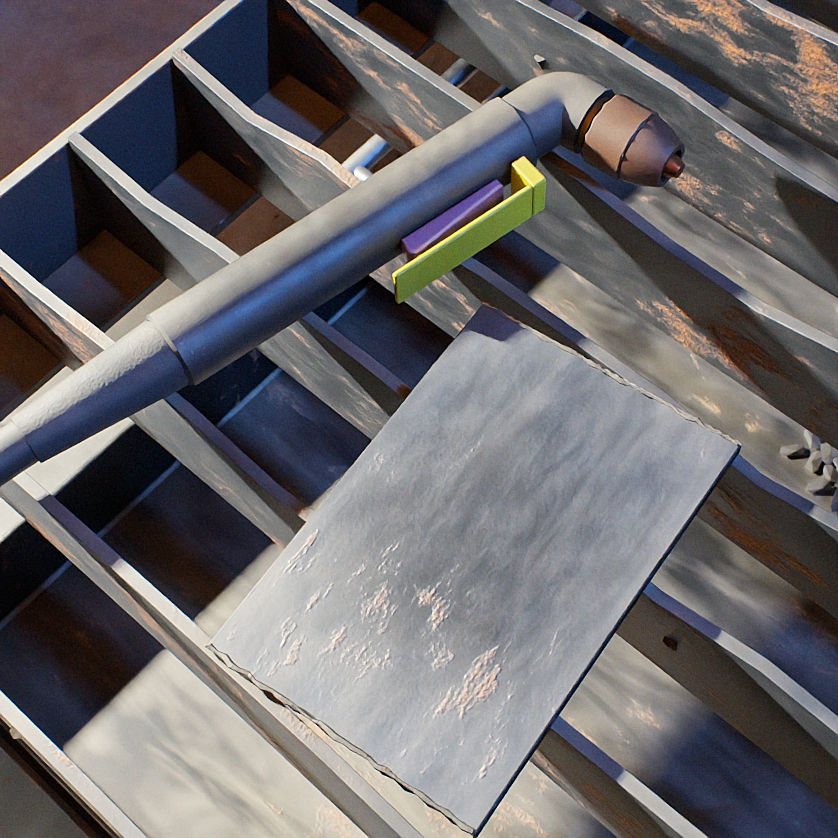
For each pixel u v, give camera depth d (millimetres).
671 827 451
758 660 472
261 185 635
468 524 493
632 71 591
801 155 856
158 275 630
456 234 528
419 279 533
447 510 496
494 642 473
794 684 468
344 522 496
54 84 1667
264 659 475
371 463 506
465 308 575
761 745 514
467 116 547
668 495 493
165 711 724
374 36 604
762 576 737
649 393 511
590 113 549
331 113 665
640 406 510
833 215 566
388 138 649
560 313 817
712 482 494
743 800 687
